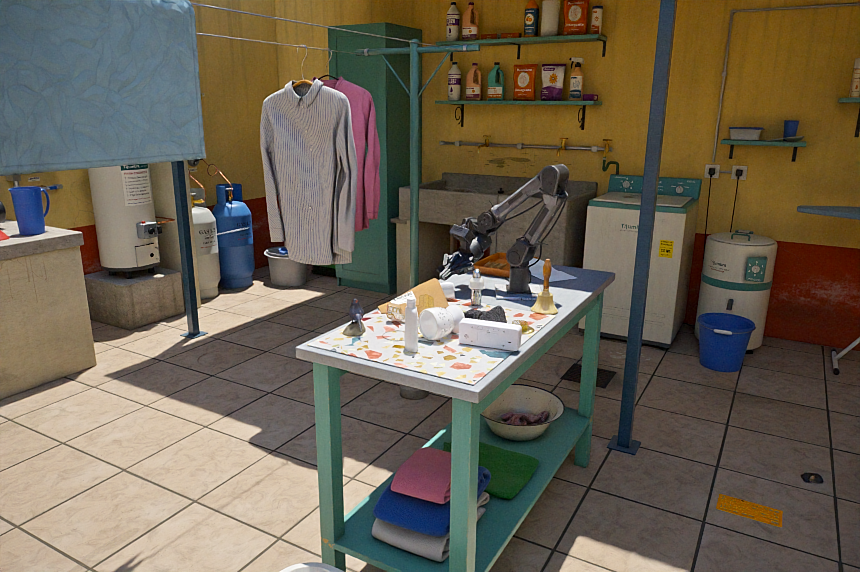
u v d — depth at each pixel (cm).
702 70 386.8
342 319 429.2
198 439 273.7
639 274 248.9
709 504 231.8
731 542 211.5
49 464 253.8
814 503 232.6
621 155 422.1
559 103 413.7
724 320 363.2
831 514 226.3
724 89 383.3
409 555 171.4
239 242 489.3
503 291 209.0
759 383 334.2
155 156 140.9
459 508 151.1
